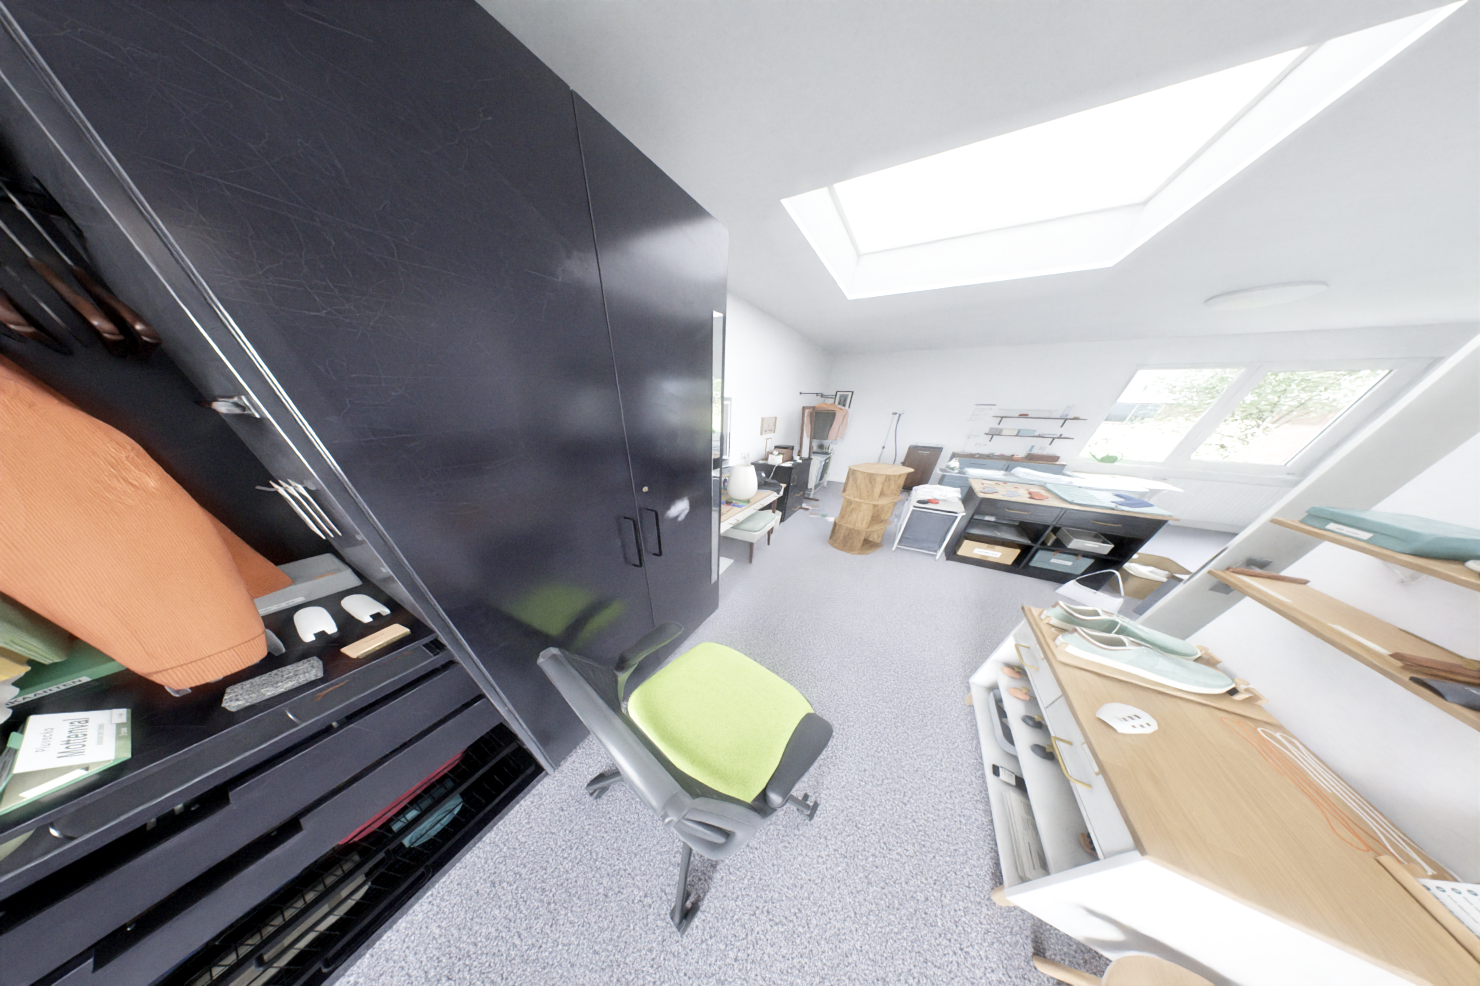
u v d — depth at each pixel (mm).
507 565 652
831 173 917
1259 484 3003
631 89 682
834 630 1709
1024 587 2158
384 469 450
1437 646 521
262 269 326
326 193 343
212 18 271
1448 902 414
